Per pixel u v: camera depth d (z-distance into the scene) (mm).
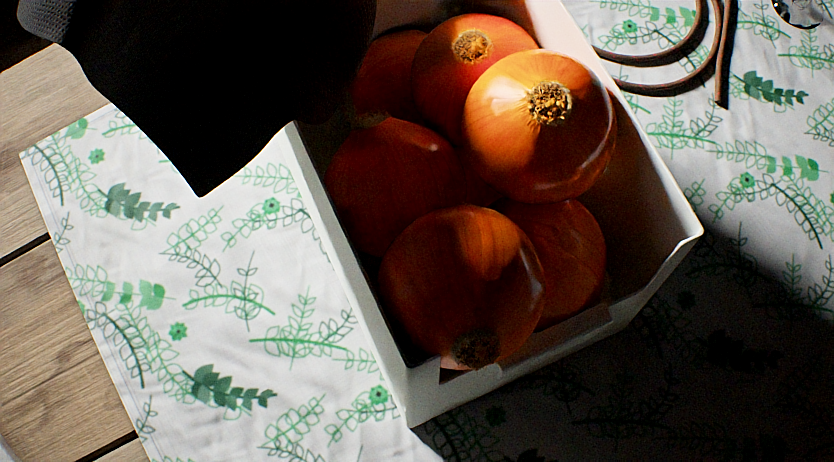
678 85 639
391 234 473
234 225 605
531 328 416
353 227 478
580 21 664
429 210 470
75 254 598
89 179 619
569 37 473
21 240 605
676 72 648
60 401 562
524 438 551
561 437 551
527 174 430
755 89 643
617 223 517
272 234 602
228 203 611
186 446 550
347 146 485
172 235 603
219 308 584
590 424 554
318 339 576
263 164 621
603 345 572
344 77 466
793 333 573
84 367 571
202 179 492
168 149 486
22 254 607
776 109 636
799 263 591
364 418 557
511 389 563
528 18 517
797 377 562
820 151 624
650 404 558
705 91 642
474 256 392
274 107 445
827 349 568
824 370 563
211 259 596
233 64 463
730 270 590
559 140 420
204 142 485
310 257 596
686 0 672
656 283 476
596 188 527
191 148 487
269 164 621
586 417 555
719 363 566
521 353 462
